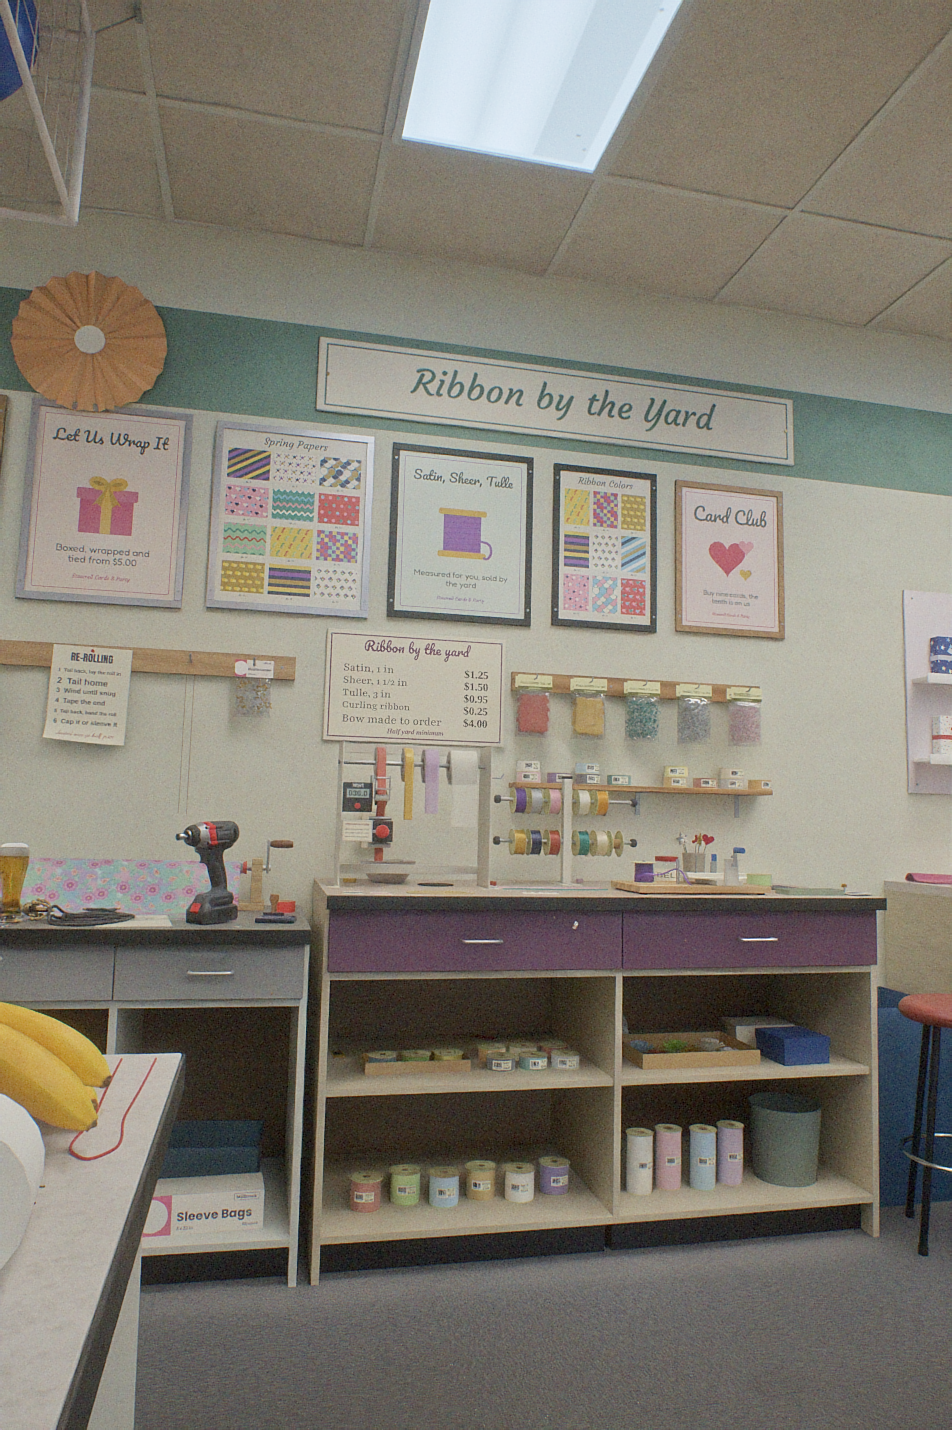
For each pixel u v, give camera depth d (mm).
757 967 2468
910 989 3024
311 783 2803
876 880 3183
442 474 2983
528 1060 2424
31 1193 440
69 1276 449
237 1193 2190
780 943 2468
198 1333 1928
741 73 2255
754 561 3196
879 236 2874
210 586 2783
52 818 2635
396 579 2915
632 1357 1882
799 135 2457
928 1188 2378
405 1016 2782
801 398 3314
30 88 1631
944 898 2894
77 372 2747
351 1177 2334
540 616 3015
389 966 2240
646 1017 2944
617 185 2680
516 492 3032
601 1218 2309
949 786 3270
